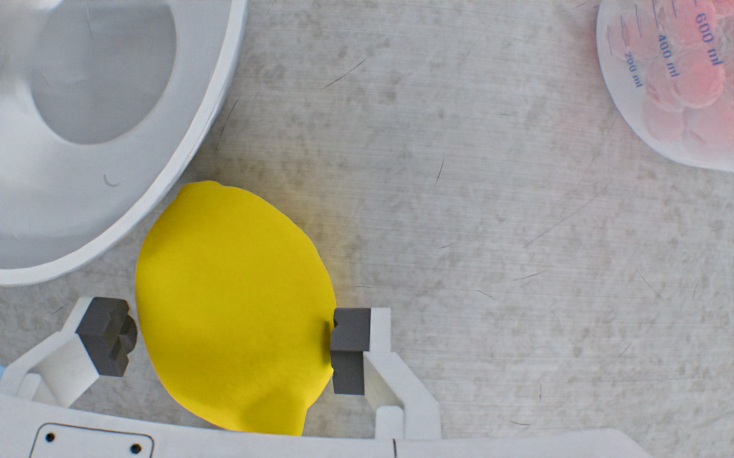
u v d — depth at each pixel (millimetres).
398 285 201
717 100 139
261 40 192
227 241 141
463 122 194
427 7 190
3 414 97
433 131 195
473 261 199
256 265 139
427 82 193
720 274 198
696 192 195
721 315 200
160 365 137
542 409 205
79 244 150
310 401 144
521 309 201
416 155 196
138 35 191
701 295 199
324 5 191
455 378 204
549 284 200
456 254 199
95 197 183
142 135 191
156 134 188
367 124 195
